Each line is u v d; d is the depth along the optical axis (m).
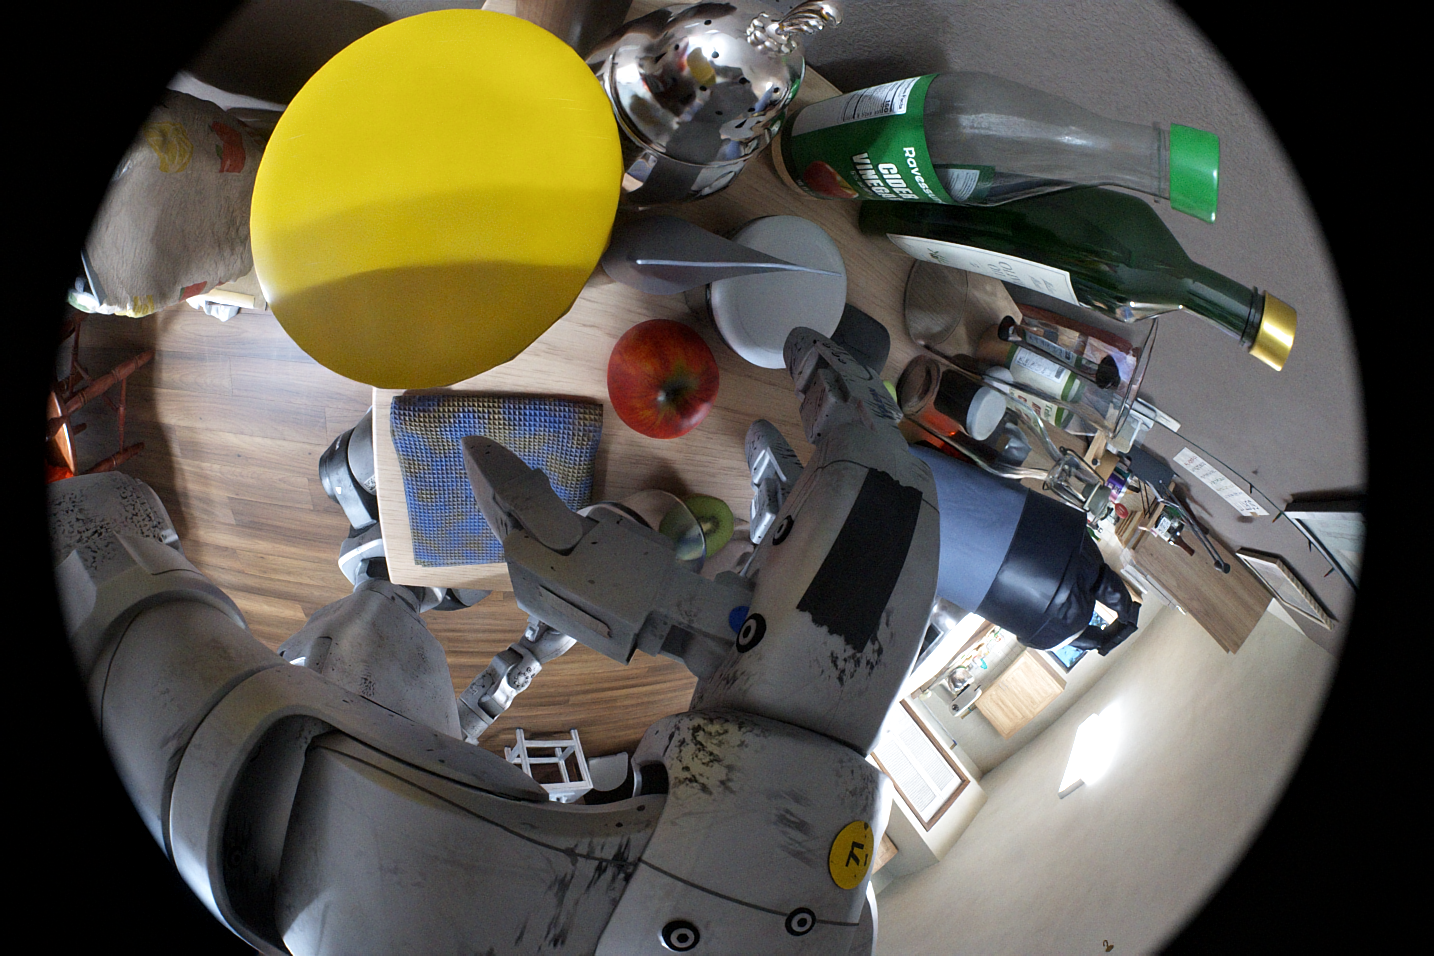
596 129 0.052
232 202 0.153
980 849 1.530
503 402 0.205
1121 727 1.307
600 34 0.091
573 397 0.231
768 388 0.291
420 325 0.058
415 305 0.055
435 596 0.386
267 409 0.634
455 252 0.054
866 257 0.260
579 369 0.223
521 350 0.071
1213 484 0.375
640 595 0.077
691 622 0.076
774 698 0.057
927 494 0.082
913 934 0.957
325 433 0.775
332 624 0.199
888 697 0.058
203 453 0.522
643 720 2.546
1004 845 1.322
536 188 0.054
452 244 0.053
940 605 0.907
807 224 0.165
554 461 0.239
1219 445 0.266
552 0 0.061
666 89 0.068
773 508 0.157
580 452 0.240
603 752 2.681
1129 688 1.635
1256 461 0.175
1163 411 0.386
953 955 0.564
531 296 0.065
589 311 0.207
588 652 1.795
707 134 0.083
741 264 0.082
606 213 0.062
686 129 0.082
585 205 0.060
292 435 0.714
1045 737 2.655
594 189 0.059
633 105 0.076
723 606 0.080
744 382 0.279
